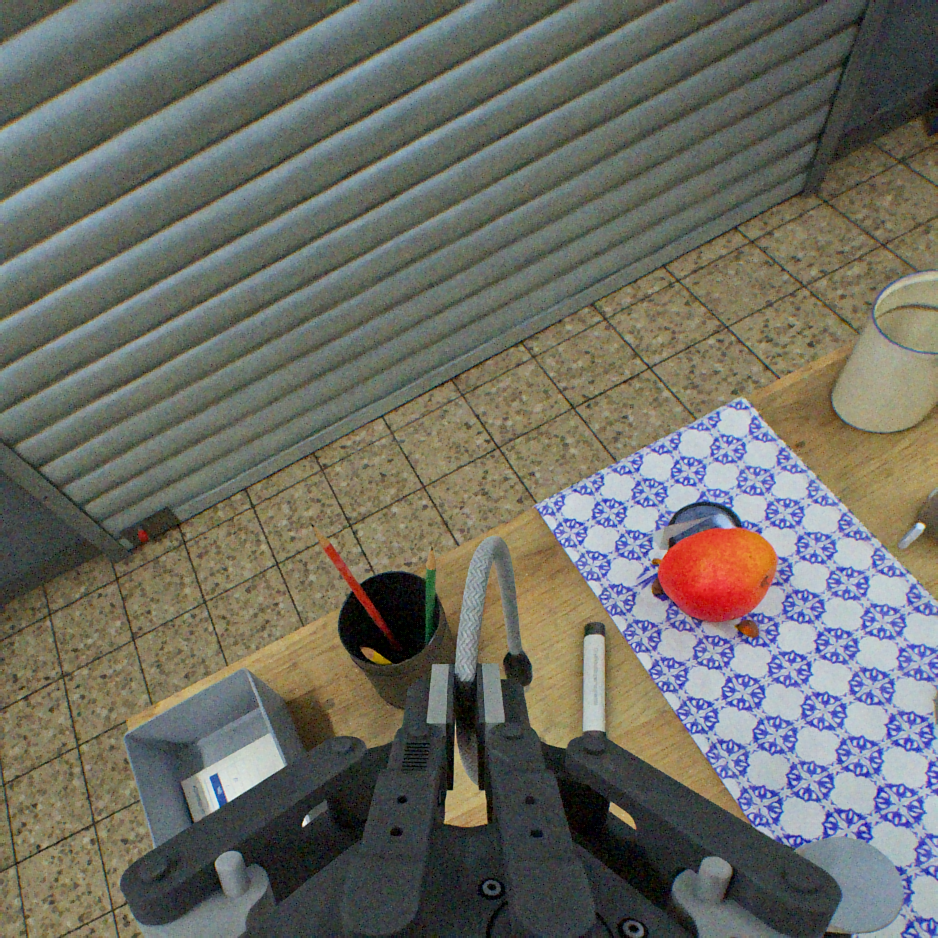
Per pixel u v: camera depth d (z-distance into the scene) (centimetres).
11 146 102.3
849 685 43.7
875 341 44.6
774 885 9.6
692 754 44.5
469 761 18.8
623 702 46.9
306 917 9.5
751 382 159.4
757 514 49.6
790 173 169.8
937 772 40.7
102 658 174.4
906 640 43.9
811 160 168.9
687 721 45.3
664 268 178.8
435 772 11.8
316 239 134.8
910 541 45.3
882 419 48.4
